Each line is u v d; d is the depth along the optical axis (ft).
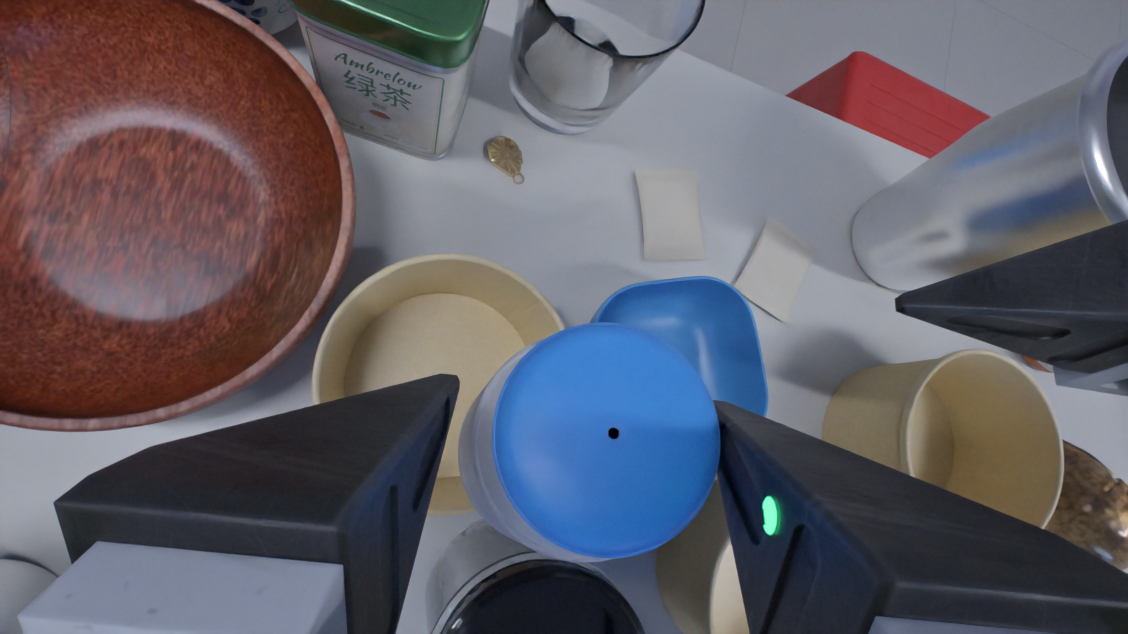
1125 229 0.397
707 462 0.295
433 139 0.989
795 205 1.276
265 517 0.165
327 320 0.992
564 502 0.280
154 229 0.910
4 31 0.807
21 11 0.801
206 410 0.927
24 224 0.865
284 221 0.952
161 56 0.897
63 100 0.881
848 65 2.643
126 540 0.167
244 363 0.844
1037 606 0.166
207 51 0.895
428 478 0.287
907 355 1.307
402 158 1.059
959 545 0.186
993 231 0.950
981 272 0.406
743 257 1.225
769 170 1.269
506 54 1.139
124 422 0.737
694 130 1.231
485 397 0.380
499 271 0.844
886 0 4.747
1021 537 0.197
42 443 0.865
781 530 0.235
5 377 0.772
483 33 1.131
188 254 0.919
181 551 0.167
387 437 0.234
